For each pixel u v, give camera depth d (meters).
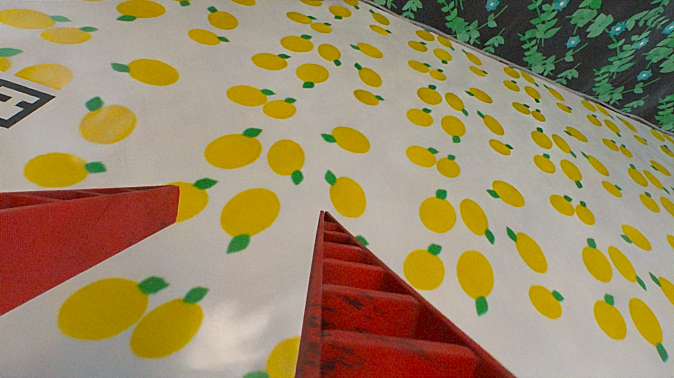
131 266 0.158
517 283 0.240
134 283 0.154
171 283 0.159
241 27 0.332
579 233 0.310
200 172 0.205
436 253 0.231
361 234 0.219
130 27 0.271
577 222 0.321
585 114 0.534
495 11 0.484
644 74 0.538
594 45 0.505
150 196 0.097
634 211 0.378
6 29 0.224
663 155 0.541
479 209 0.280
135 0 0.297
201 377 0.140
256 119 0.254
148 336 0.143
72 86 0.213
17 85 0.199
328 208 0.223
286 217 0.207
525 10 0.476
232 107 0.253
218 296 0.163
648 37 0.481
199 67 0.269
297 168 0.236
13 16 0.233
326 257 0.072
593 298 0.259
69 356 0.130
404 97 0.358
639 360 0.234
